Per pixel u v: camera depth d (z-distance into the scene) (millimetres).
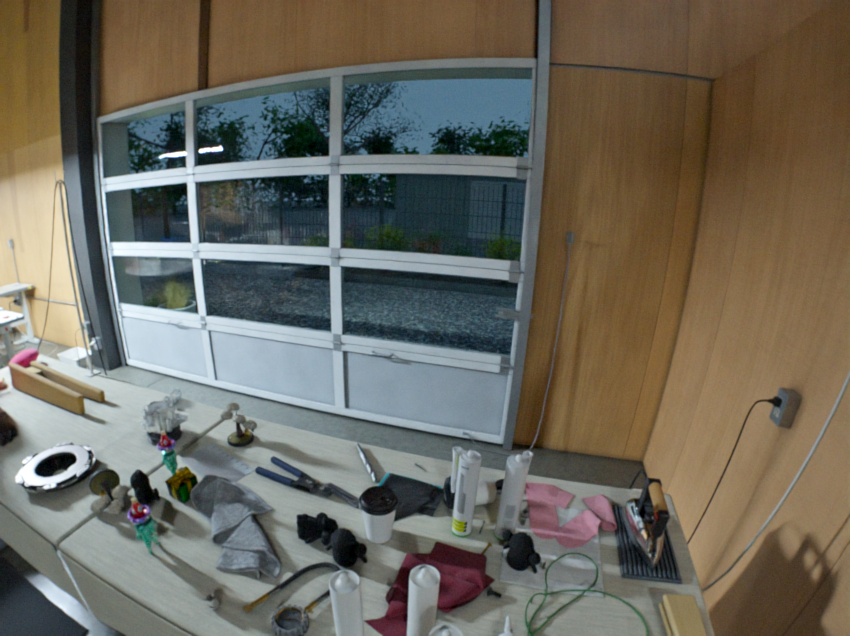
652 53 1862
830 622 680
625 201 2179
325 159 2560
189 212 3008
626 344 2429
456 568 864
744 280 1510
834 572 726
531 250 2347
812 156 1012
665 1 1736
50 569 893
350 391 3087
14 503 886
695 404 1904
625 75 1951
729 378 1568
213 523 932
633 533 916
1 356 2982
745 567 1141
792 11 1511
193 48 2621
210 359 3411
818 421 935
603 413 2609
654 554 826
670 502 1055
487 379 2735
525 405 2757
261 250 2914
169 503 1003
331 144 2517
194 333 3405
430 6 2118
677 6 1725
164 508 982
